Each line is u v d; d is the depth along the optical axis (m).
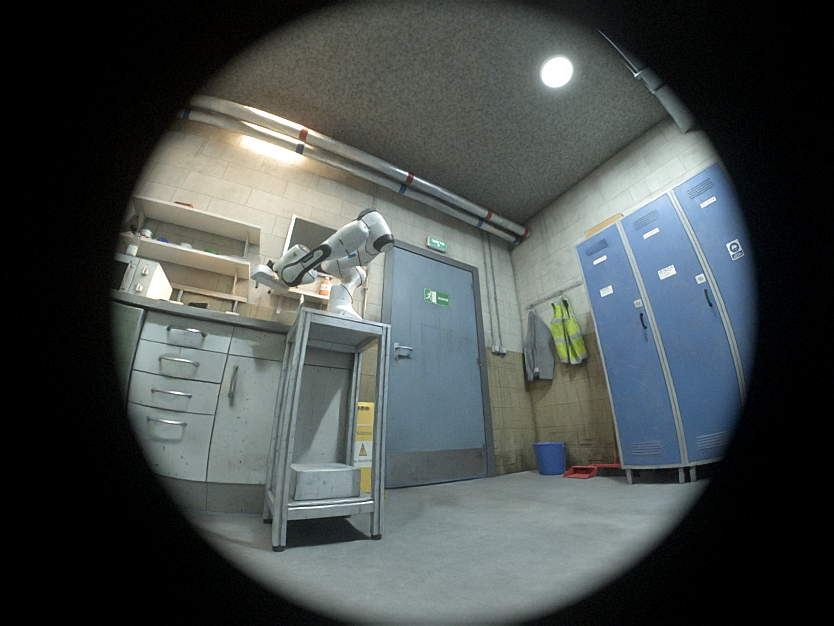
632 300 1.812
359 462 1.654
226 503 1.066
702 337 1.408
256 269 1.236
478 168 2.820
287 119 2.250
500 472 2.447
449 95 2.139
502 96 2.140
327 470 1.002
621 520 0.973
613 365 1.842
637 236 1.849
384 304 2.420
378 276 2.503
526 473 2.462
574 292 2.781
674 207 1.648
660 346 1.605
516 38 1.723
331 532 1.006
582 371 2.541
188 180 1.881
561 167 2.786
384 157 2.681
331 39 1.699
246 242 1.908
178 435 1.018
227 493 1.085
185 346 1.149
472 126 2.396
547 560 0.727
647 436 1.554
